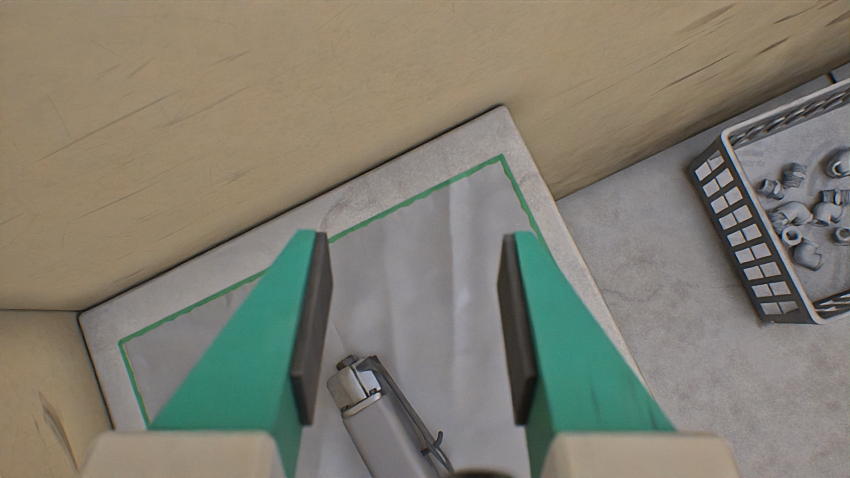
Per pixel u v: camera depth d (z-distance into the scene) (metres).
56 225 0.386
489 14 0.367
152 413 0.528
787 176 1.020
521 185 0.497
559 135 0.690
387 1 0.311
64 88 0.270
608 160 0.949
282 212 0.539
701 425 1.020
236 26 0.280
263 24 0.286
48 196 0.349
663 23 0.503
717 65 0.697
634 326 1.058
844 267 1.008
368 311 0.506
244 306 0.096
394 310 0.502
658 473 0.072
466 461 0.477
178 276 0.541
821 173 1.031
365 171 0.531
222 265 0.535
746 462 1.002
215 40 0.283
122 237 0.445
